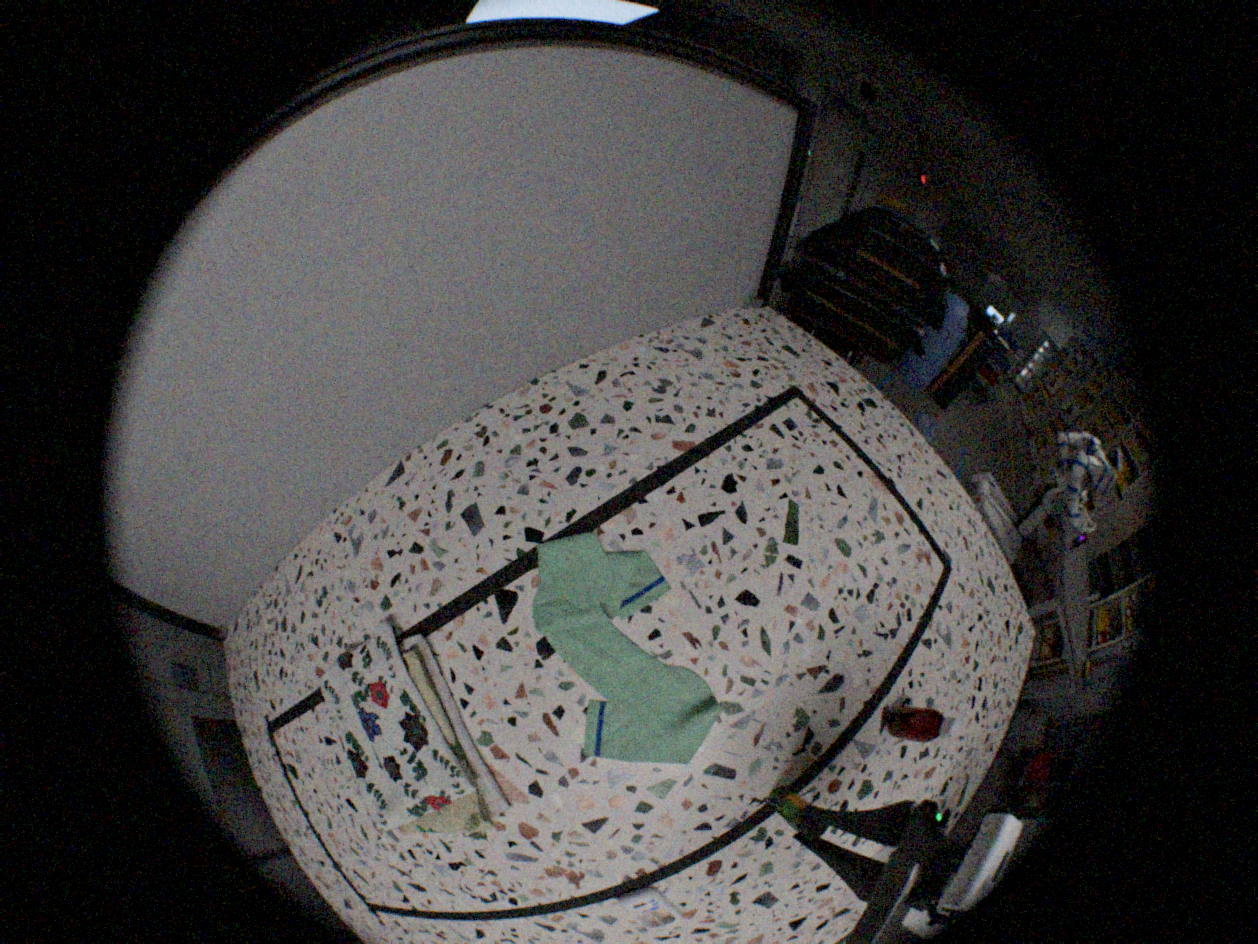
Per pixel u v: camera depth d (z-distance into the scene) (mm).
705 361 550
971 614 294
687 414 481
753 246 514
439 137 114
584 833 204
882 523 388
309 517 356
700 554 373
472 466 436
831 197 1136
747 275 591
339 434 323
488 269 309
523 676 302
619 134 209
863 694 271
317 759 176
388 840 137
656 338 586
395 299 255
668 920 112
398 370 334
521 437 461
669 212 366
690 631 329
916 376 1861
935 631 295
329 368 247
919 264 411
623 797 232
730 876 157
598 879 163
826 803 200
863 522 390
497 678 298
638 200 325
